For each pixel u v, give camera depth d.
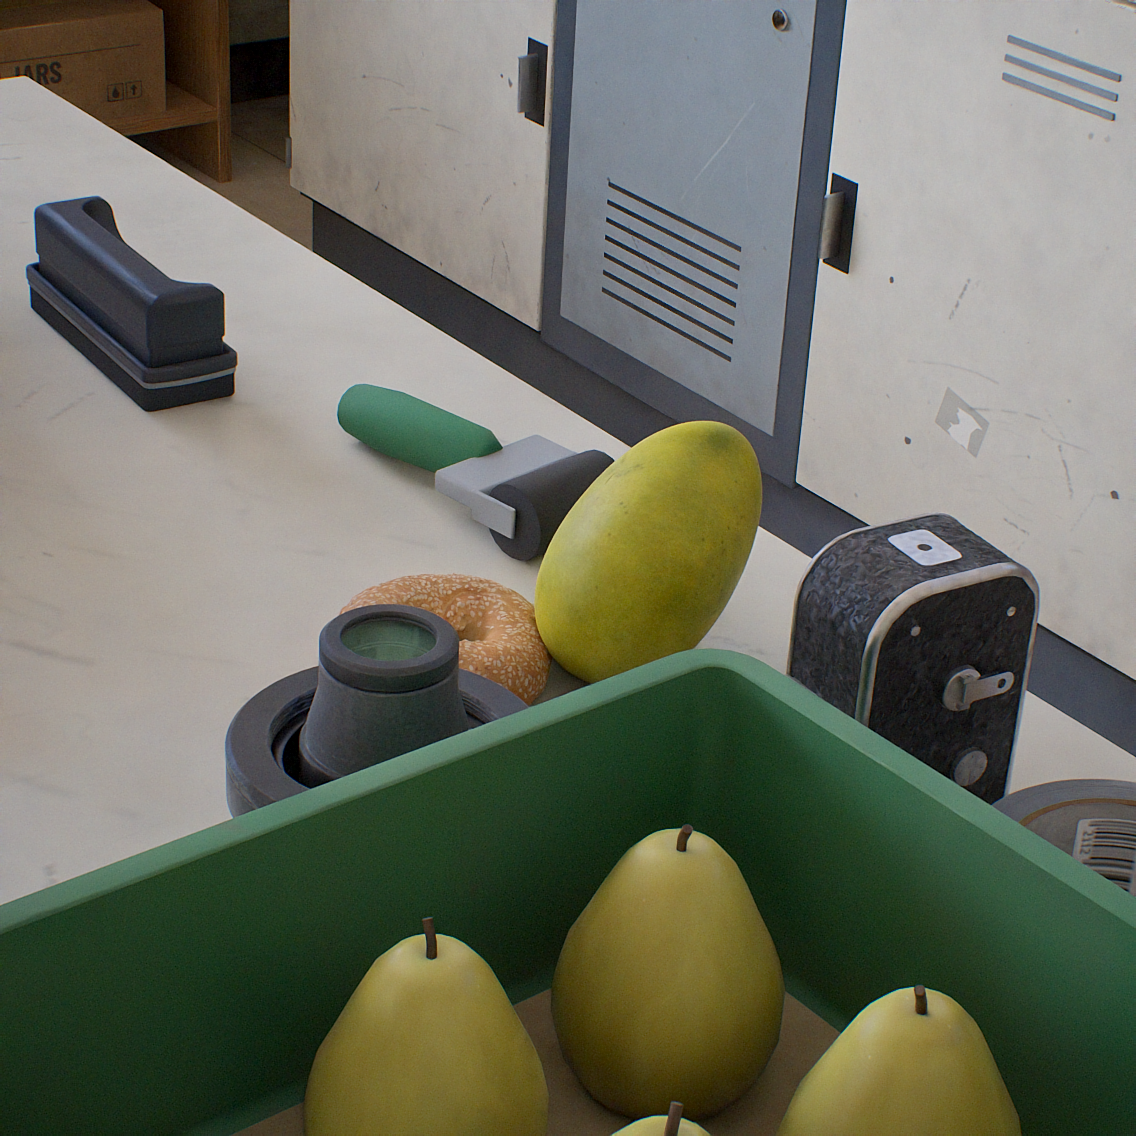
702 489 0.926
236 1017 0.694
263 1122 0.711
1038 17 2.252
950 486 2.503
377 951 0.721
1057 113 2.262
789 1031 0.761
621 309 2.887
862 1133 0.633
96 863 0.830
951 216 2.406
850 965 0.756
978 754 0.833
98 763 0.884
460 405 1.174
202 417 1.146
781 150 2.586
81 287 1.191
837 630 0.800
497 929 0.752
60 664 0.943
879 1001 0.645
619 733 0.751
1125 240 2.234
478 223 3.088
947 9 2.341
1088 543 2.366
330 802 0.685
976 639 0.810
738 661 0.766
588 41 2.810
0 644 0.954
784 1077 0.742
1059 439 2.363
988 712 0.829
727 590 0.932
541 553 1.034
